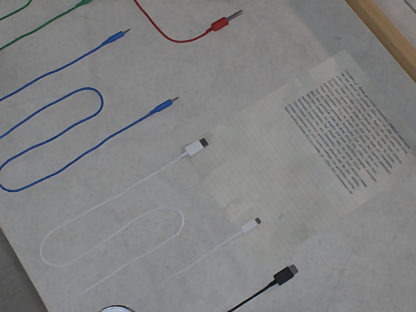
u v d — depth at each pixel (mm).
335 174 1181
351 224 1150
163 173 1187
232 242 1143
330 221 1152
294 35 1277
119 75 1254
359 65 1253
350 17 1289
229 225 1153
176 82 1247
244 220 1155
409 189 1170
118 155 1200
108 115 1226
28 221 1161
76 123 1218
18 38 1280
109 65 1261
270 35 1278
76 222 1159
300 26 1284
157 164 1193
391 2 1299
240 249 1139
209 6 1302
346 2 1298
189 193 1174
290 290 1114
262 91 1238
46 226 1157
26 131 1218
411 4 1297
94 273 1128
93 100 1237
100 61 1264
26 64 1265
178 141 1207
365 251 1134
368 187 1172
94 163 1195
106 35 1283
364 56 1260
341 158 1191
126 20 1294
